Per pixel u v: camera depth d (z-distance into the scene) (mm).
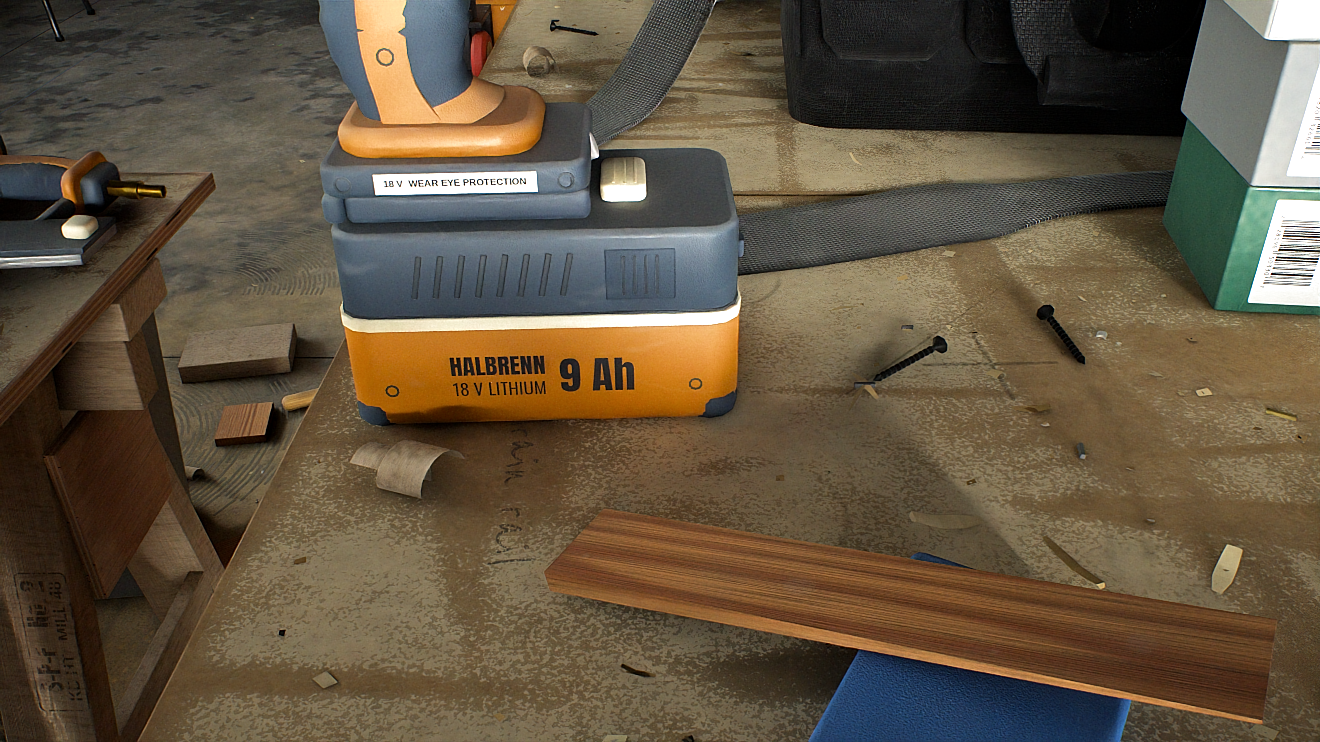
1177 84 592
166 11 4681
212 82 3875
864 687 294
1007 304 517
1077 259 555
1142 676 272
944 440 427
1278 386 457
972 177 643
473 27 3668
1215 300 508
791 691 324
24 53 4188
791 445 425
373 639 342
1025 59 606
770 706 319
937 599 310
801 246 566
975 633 295
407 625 347
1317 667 330
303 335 2404
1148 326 499
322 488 406
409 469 393
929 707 288
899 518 388
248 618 351
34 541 1033
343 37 383
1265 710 316
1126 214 599
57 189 1064
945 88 680
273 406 2156
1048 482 405
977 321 504
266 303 2526
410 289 406
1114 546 375
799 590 325
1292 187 477
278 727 314
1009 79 674
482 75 812
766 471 412
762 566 338
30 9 4729
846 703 289
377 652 338
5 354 862
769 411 445
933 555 337
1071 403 448
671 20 764
